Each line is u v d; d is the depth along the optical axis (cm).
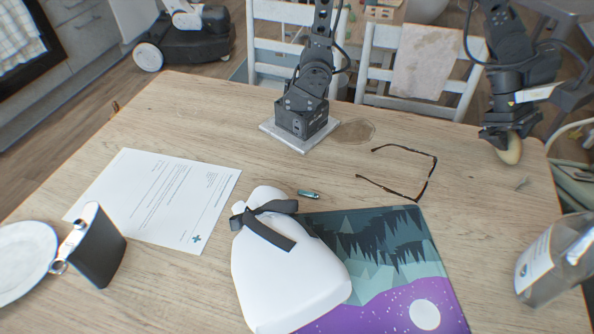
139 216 63.6
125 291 53.8
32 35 168.2
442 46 93.2
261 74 231.1
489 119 70.5
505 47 60.0
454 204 65.6
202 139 78.7
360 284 54.3
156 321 50.6
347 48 185.6
